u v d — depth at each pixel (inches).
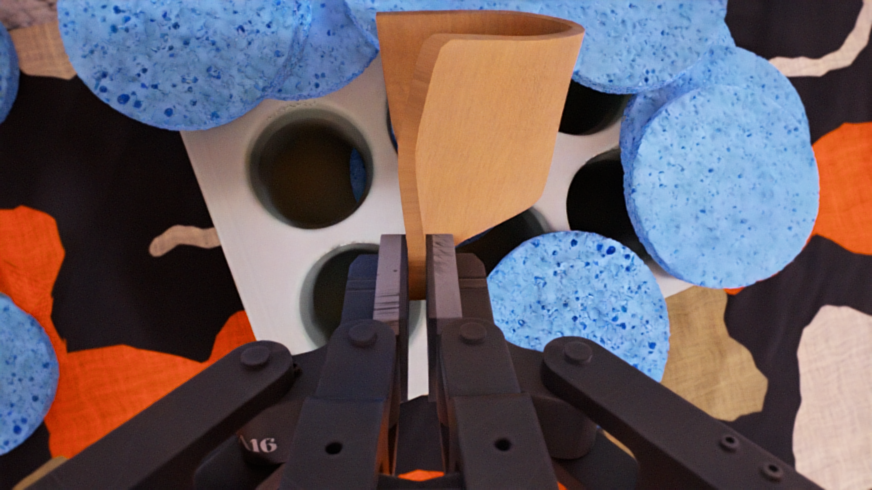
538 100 7.18
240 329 11.96
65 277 11.50
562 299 9.72
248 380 4.13
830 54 13.70
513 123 6.99
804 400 13.42
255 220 9.47
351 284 5.48
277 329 9.47
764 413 13.29
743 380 13.25
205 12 8.54
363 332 4.49
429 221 6.29
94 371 11.61
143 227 11.78
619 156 10.82
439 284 5.21
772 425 13.31
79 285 11.56
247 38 8.59
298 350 9.51
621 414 3.90
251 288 9.43
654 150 9.61
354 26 9.41
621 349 9.82
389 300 5.01
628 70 9.71
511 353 4.69
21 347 11.13
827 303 13.54
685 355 13.10
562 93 7.78
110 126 11.75
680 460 3.59
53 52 11.66
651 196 9.60
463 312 5.14
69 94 11.67
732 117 9.79
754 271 9.80
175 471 3.63
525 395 3.78
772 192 9.87
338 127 10.59
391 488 3.50
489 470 3.27
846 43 13.76
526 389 4.36
